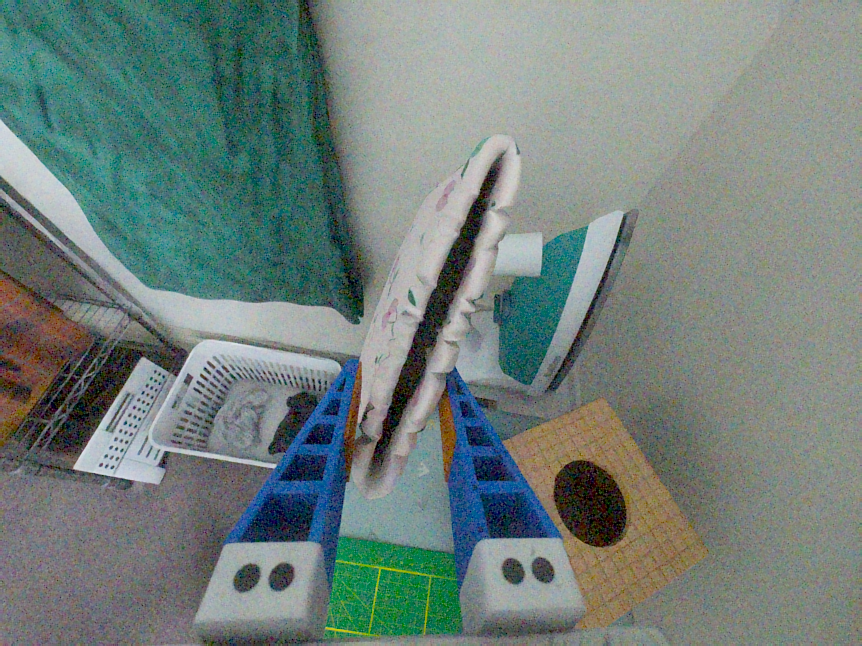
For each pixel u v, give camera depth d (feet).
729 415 1.029
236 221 1.707
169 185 1.673
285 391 4.179
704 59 1.189
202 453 3.024
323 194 1.497
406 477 1.269
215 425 3.704
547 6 1.128
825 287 0.840
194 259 2.100
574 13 1.134
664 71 1.233
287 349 3.753
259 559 0.216
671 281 1.371
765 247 1.009
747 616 0.886
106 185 1.638
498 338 1.556
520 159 0.333
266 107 1.275
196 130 1.298
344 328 3.212
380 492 0.375
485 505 0.282
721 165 1.223
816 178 0.903
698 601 1.025
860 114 0.830
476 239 0.376
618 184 1.624
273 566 0.213
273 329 3.432
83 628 2.984
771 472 0.888
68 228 2.486
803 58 0.994
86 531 3.317
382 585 1.097
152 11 1.007
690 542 0.851
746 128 1.145
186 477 3.630
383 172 1.740
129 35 1.074
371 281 2.534
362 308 2.383
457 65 1.303
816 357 0.833
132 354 4.215
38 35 1.211
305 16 1.023
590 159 1.540
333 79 1.403
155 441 3.050
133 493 3.509
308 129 1.258
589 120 1.404
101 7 1.029
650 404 1.369
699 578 1.034
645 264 1.555
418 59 1.304
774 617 0.826
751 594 0.885
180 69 1.127
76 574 3.154
